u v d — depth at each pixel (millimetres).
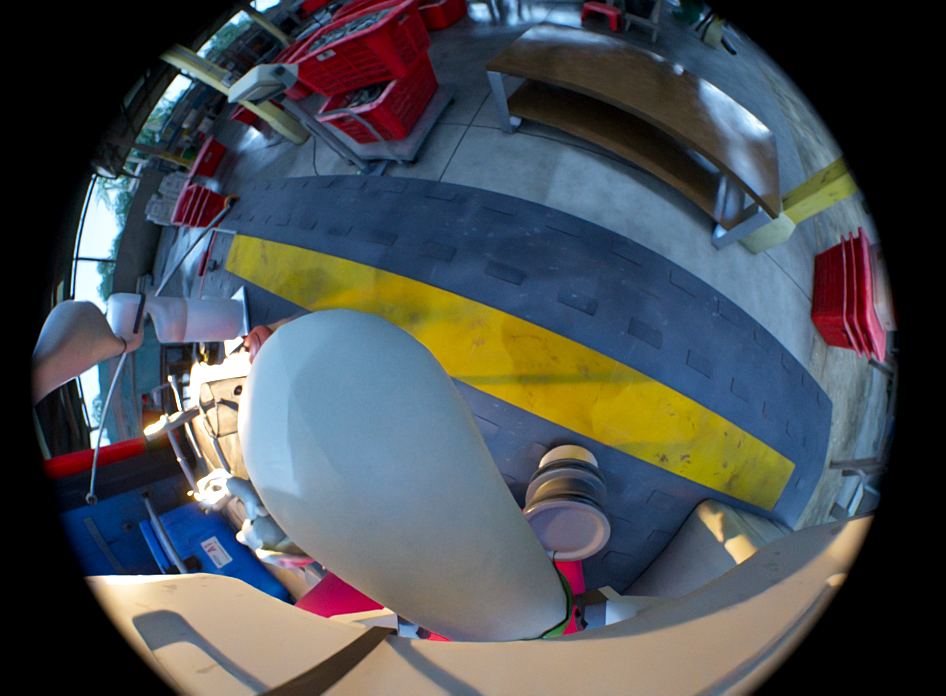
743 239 666
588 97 696
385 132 900
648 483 287
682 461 267
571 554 207
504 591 54
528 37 474
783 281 628
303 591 530
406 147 971
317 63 453
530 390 316
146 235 2437
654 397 276
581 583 179
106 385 847
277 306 429
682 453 266
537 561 66
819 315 480
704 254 788
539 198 970
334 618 53
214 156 1650
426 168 1084
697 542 217
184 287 1976
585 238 321
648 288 295
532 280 319
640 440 283
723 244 701
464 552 52
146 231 2387
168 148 1596
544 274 319
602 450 303
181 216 1384
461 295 336
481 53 917
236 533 619
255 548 241
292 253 404
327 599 165
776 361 234
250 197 498
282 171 1370
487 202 352
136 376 1258
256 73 251
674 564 233
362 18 353
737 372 251
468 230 347
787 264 599
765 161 296
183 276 2000
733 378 250
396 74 593
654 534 283
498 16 807
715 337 266
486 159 1008
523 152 961
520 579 58
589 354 295
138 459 409
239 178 1574
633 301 295
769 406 226
